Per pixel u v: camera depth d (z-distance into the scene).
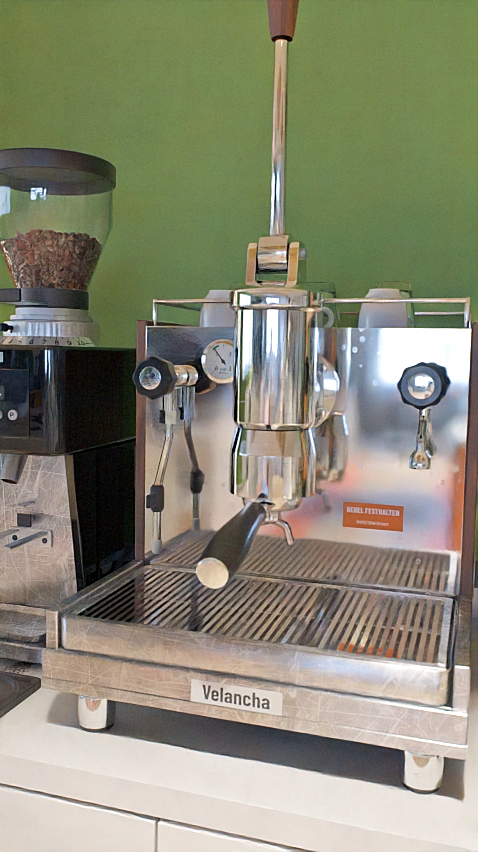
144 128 1.291
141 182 1.300
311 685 0.695
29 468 1.057
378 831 0.640
